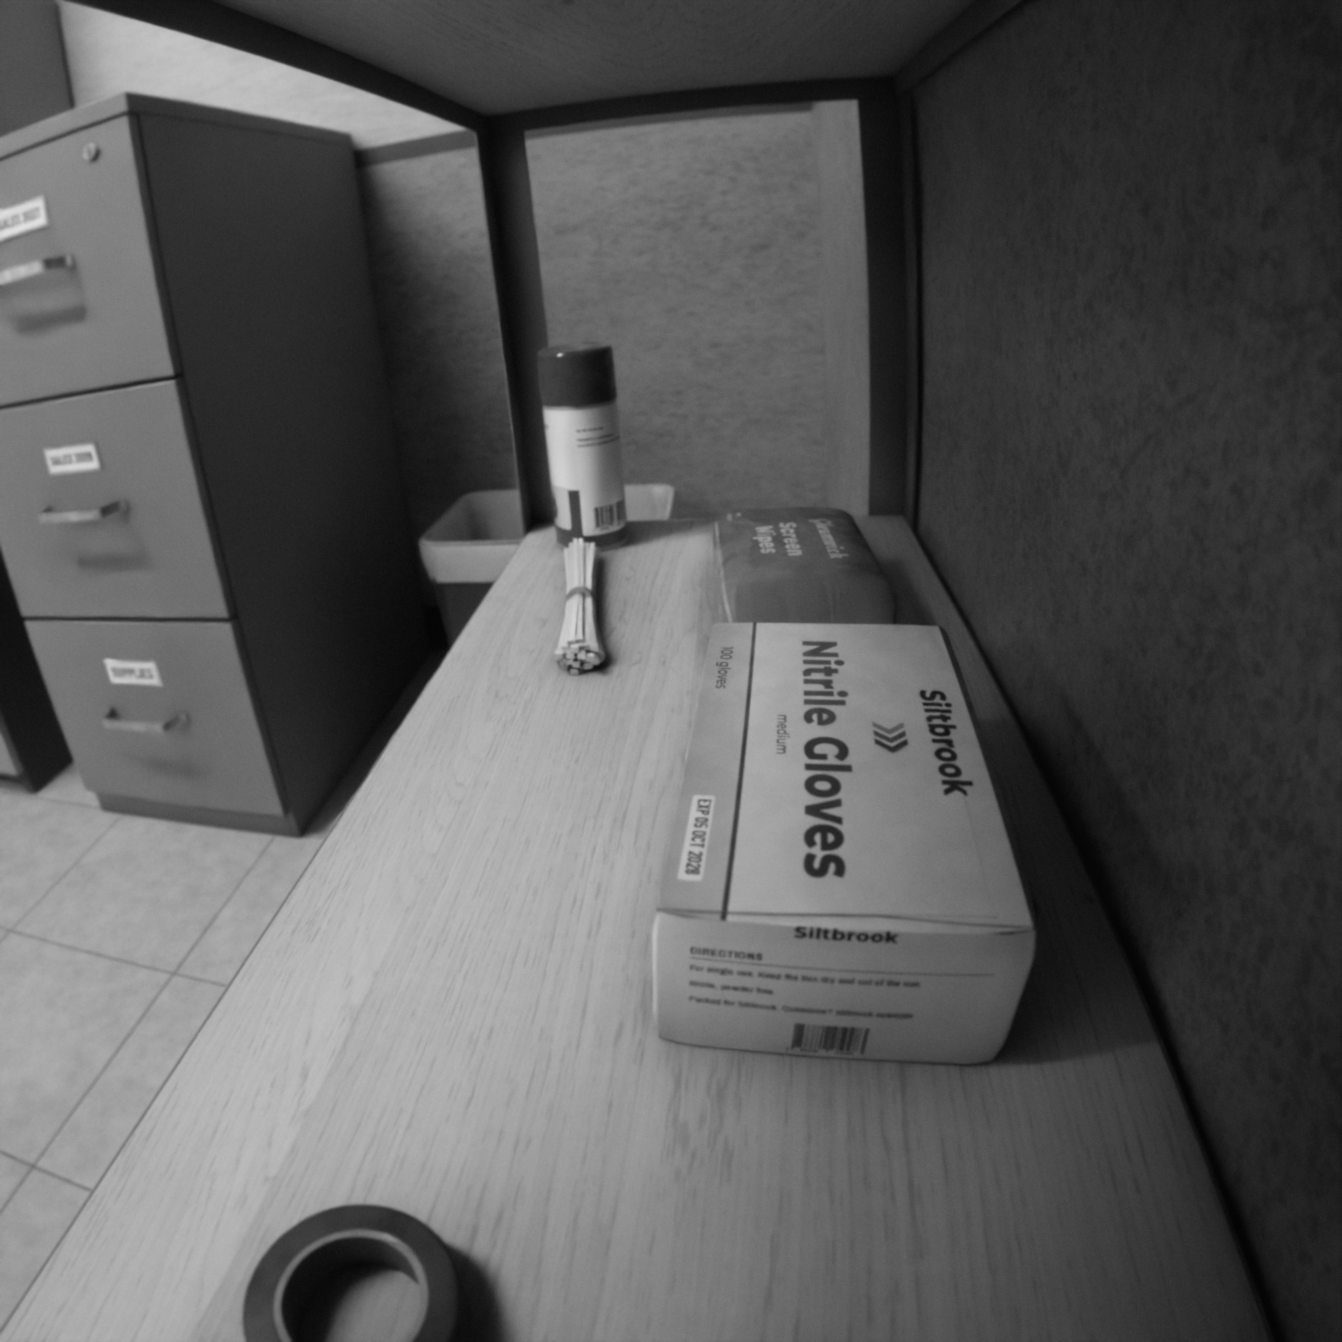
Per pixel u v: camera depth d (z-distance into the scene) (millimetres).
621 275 1409
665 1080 257
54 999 952
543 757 453
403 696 1629
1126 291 277
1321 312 163
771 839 271
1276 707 191
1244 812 204
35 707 1434
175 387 971
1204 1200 170
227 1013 305
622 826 390
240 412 1104
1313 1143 146
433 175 1418
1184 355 239
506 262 741
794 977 241
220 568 1065
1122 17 238
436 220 1451
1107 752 311
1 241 953
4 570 1370
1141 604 283
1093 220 298
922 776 287
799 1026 249
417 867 380
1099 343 309
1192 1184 176
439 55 455
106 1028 906
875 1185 206
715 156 1287
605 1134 241
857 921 230
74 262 939
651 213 1353
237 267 1084
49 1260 205
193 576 1073
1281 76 160
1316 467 171
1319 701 171
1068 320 340
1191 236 223
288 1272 189
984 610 506
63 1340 181
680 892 254
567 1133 243
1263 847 192
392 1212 205
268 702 1169
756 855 264
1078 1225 177
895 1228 192
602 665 542
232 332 1079
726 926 242
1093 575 330
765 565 526
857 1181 209
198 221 992
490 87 566
